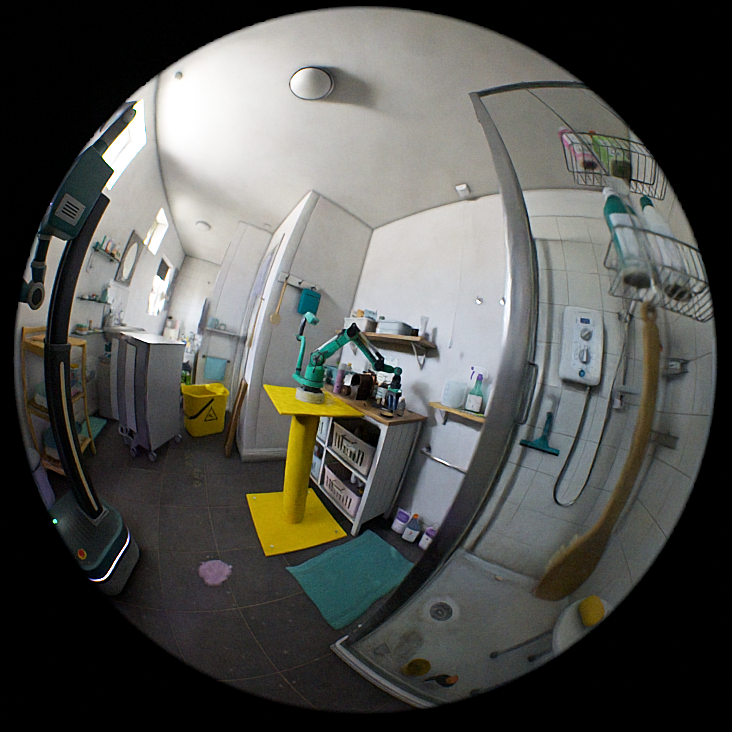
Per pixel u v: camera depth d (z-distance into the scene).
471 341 1.020
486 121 0.156
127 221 0.573
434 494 0.989
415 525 0.922
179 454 1.010
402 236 1.543
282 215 1.766
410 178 1.055
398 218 1.588
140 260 1.135
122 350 0.598
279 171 1.082
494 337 0.922
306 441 0.885
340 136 0.745
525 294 0.154
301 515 0.914
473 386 0.974
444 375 1.114
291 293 1.458
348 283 1.800
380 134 0.702
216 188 1.163
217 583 0.309
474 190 0.964
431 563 0.159
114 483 0.349
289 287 1.437
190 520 0.562
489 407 0.170
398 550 0.833
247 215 1.739
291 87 0.297
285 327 1.478
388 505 1.115
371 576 0.616
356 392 1.202
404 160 0.893
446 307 1.166
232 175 1.035
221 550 0.501
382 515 1.165
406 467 1.125
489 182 0.830
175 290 2.910
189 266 3.010
